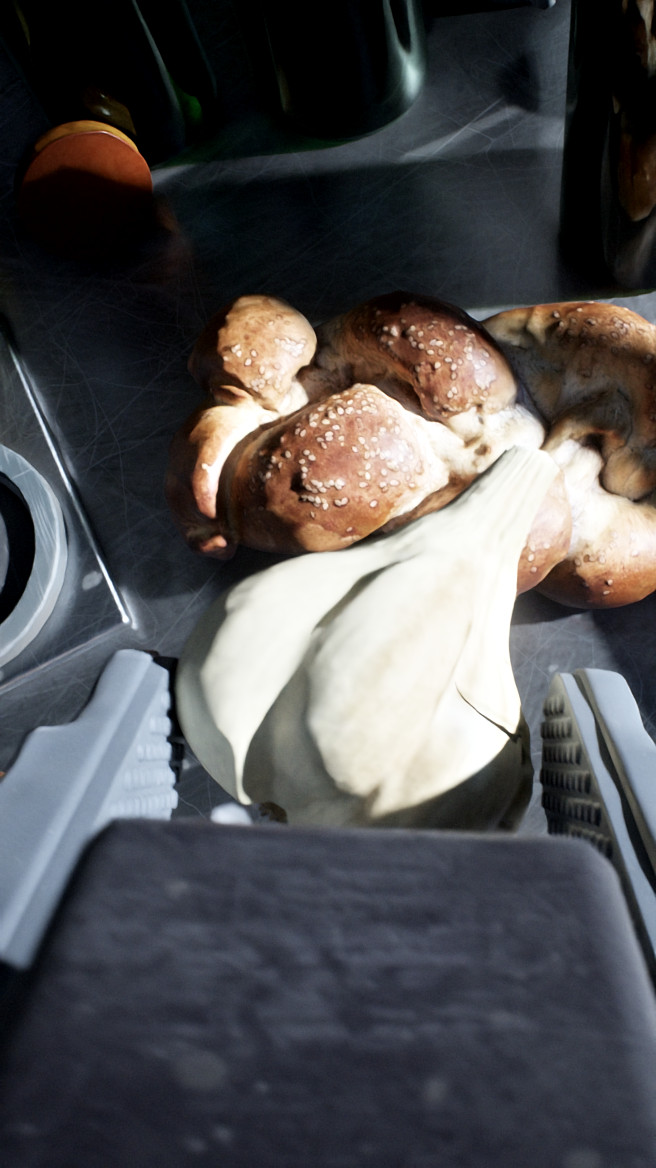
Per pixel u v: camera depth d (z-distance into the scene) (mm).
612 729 155
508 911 59
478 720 162
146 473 511
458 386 424
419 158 533
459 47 547
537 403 446
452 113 537
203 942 55
